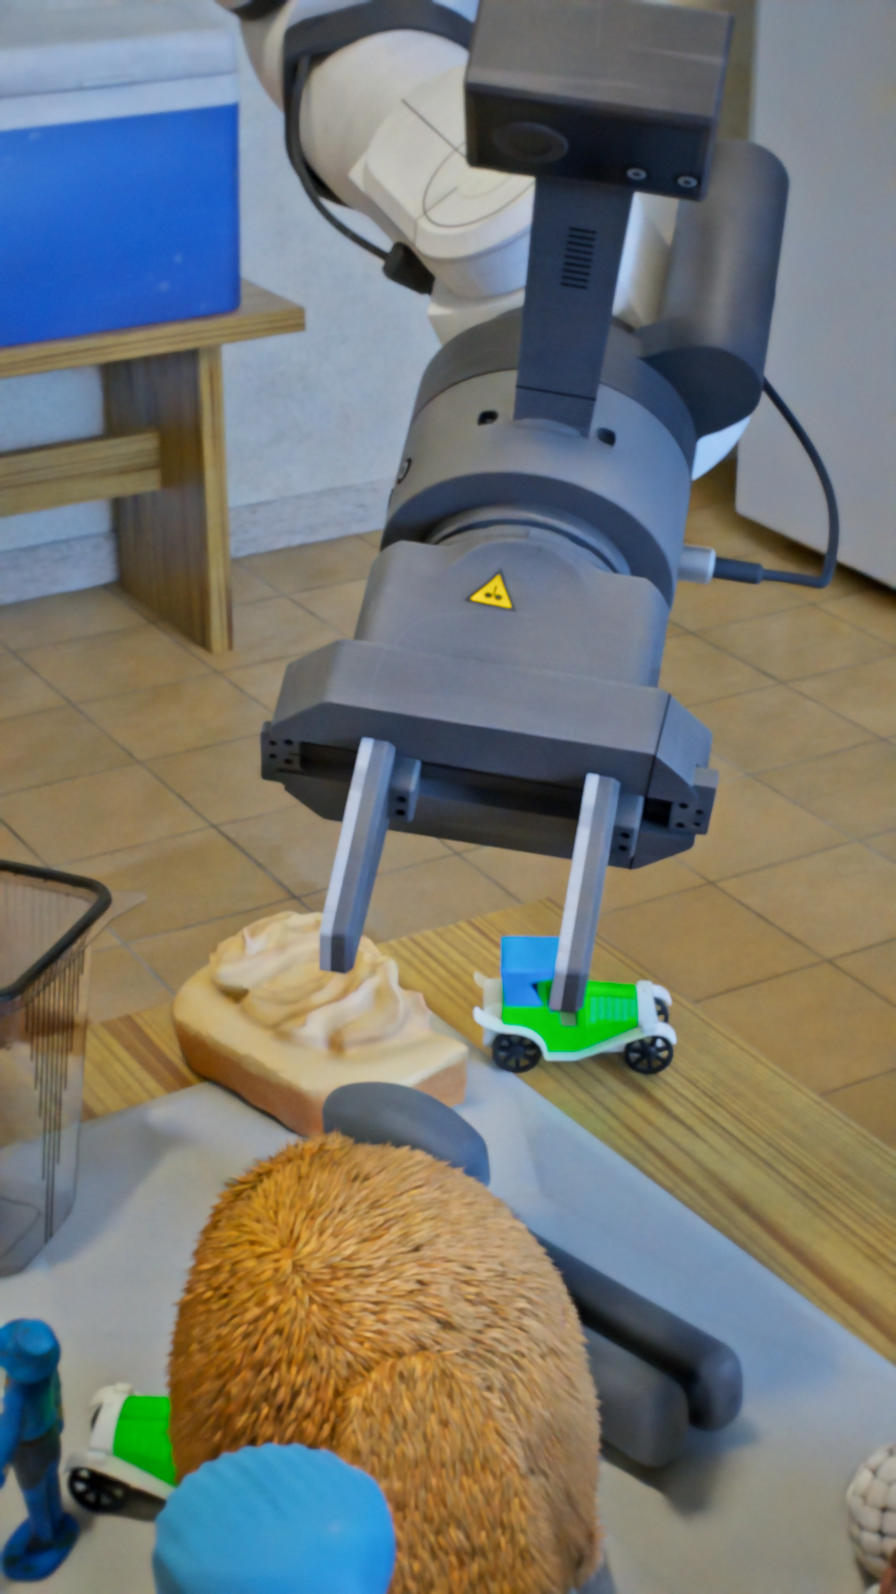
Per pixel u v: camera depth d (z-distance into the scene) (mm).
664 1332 817
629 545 742
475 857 2847
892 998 2566
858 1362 860
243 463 3660
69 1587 763
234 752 3098
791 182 3462
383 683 699
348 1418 591
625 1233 926
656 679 716
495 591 723
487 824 727
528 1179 957
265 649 3391
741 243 782
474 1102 1005
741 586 3595
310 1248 621
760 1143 979
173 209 3101
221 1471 516
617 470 735
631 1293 838
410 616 717
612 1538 783
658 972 2614
